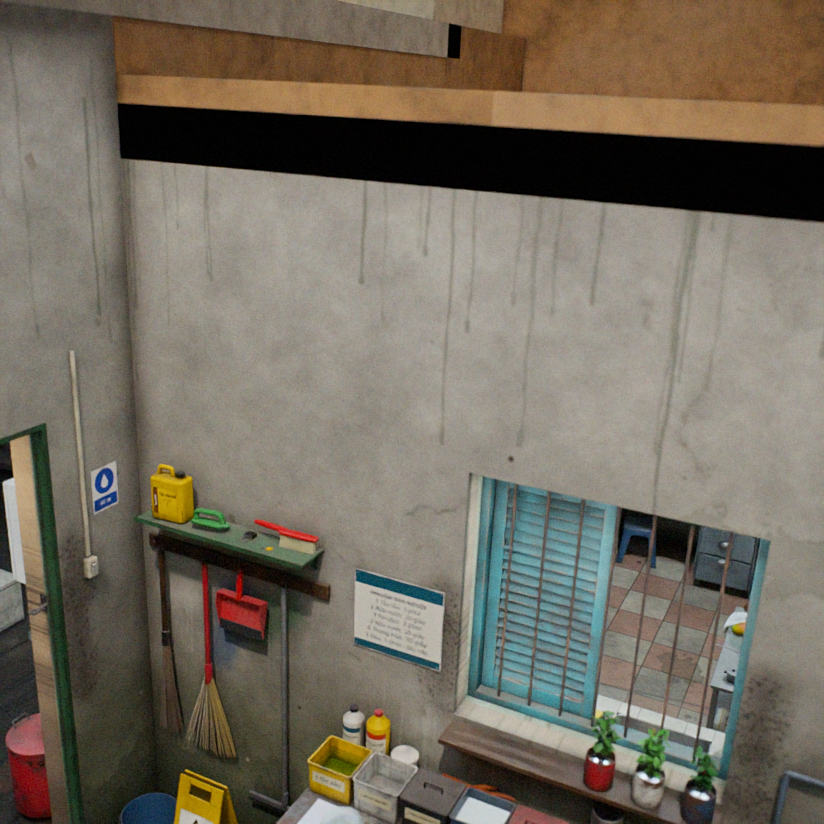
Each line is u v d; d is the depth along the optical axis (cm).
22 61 303.9
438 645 347.5
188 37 372.5
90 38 327.4
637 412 289.0
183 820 388.5
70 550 364.1
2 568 650.3
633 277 278.0
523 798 350.6
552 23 684.9
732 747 321.0
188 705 419.9
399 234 308.0
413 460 330.2
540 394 301.7
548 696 353.6
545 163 280.1
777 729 297.8
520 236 289.9
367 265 316.6
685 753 333.2
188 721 422.9
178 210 345.3
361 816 342.4
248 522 373.0
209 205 338.5
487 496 336.1
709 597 657.4
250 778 415.1
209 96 326.1
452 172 293.9
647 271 275.7
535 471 310.2
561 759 335.7
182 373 366.5
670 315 276.3
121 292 363.9
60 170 326.1
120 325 366.6
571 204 280.1
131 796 427.9
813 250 254.4
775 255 259.0
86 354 353.1
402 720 366.3
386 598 352.1
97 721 397.0
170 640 413.1
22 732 429.4
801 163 249.7
